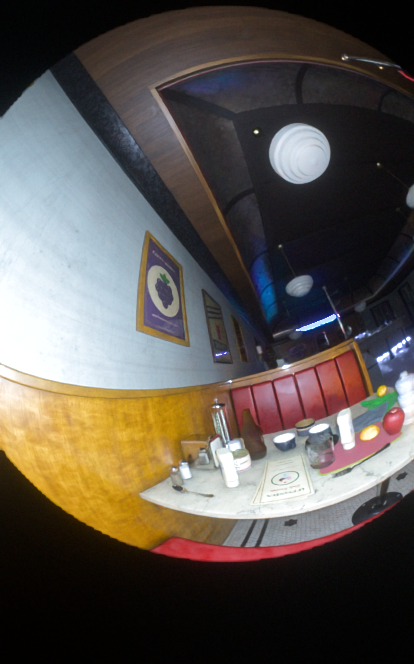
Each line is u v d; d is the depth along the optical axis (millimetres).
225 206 1919
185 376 808
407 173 1590
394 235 3388
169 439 456
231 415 1066
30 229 243
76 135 381
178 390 655
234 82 761
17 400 87
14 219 179
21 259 213
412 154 1161
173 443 458
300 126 672
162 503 154
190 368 889
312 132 676
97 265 512
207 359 1148
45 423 123
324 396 972
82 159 454
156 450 370
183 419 597
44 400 159
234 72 621
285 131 716
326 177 1907
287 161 850
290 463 325
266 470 321
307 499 120
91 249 497
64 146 328
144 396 465
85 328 389
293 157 803
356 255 3948
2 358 100
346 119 1078
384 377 2092
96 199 554
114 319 523
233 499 188
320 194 2171
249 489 229
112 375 414
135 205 878
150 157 857
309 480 195
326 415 881
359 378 923
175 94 737
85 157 472
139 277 739
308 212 2467
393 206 2423
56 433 133
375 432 240
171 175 1013
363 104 776
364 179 1898
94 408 281
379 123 947
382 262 4673
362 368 928
